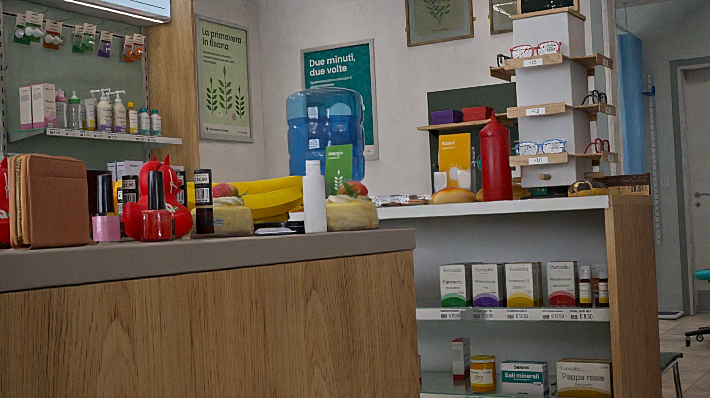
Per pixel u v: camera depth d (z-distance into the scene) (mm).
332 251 1154
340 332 1160
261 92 5893
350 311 1183
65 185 884
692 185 8253
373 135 5501
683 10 8170
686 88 8276
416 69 5369
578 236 2708
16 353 739
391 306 1277
